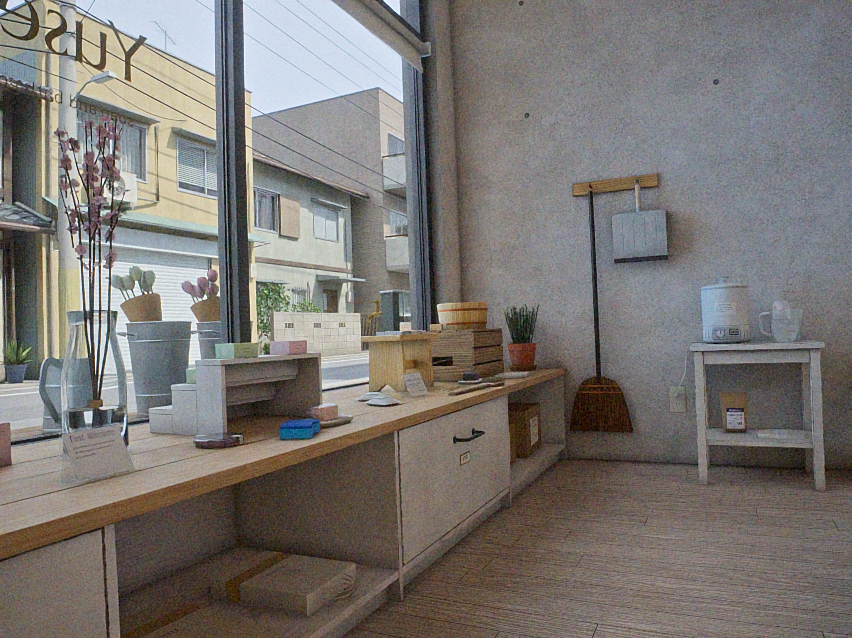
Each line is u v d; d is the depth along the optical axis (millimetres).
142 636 1150
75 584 764
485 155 3308
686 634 1288
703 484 2480
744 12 2766
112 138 1186
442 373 2578
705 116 2840
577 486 2556
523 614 1422
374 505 1551
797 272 2675
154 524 1499
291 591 1304
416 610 1466
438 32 3238
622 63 3003
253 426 1474
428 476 1684
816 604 1384
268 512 1696
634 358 2973
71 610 757
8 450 1082
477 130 3329
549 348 3153
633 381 2975
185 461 1072
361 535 1567
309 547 1636
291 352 1524
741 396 2628
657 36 2932
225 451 1157
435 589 1584
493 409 2168
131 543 1437
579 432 3084
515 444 2799
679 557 1724
